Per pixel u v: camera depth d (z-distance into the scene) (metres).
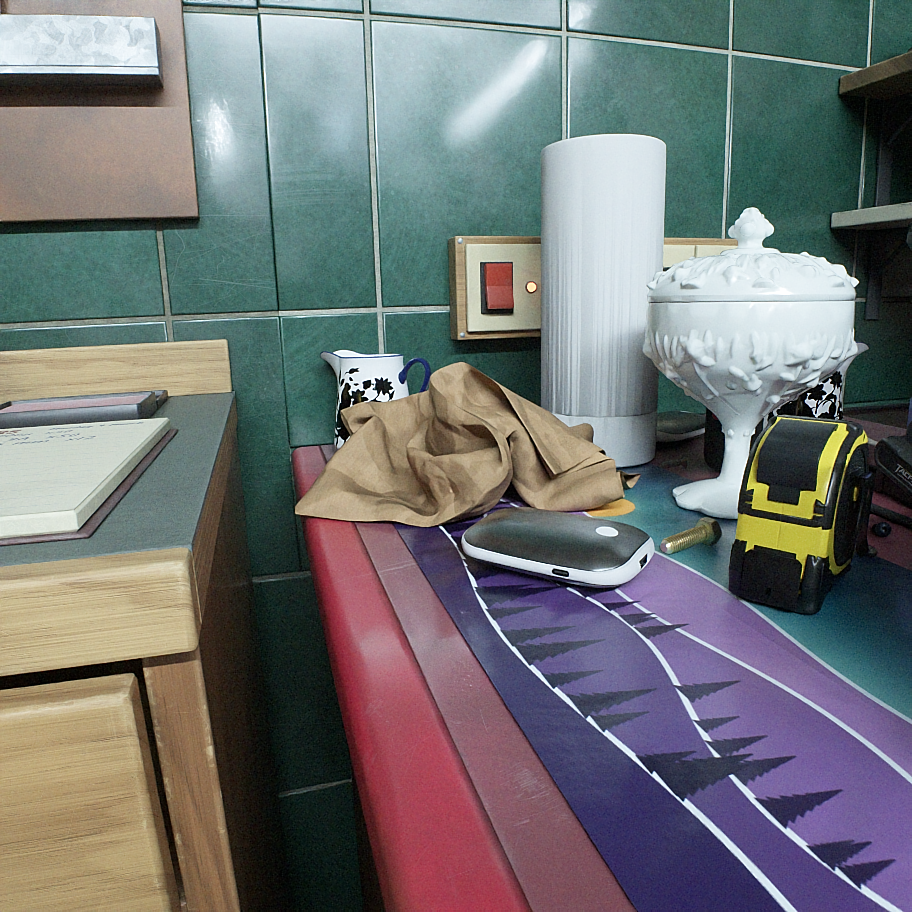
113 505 0.270
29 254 0.571
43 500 0.247
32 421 0.444
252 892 0.323
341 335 0.657
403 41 0.612
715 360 0.379
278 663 0.720
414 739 0.216
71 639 0.206
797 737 0.206
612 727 0.216
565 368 0.538
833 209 0.779
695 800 0.182
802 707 0.222
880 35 0.746
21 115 0.532
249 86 0.589
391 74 0.615
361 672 0.257
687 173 0.718
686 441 0.646
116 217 0.570
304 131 0.607
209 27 0.569
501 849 0.170
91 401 0.495
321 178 0.620
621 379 0.526
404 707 0.233
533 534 0.332
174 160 0.572
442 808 0.185
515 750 0.209
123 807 0.218
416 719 0.226
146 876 0.226
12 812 0.208
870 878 0.153
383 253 0.651
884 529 0.378
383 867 0.180
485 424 0.398
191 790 0.245
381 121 0.623
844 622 0.278
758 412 0.412
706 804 0.180
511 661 0.259
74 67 0.509
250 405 0.652
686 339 0.385
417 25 0.612
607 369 0.524
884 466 0.449
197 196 0.590
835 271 0.371
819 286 0.357
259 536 0.683
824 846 0.163
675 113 0.699
